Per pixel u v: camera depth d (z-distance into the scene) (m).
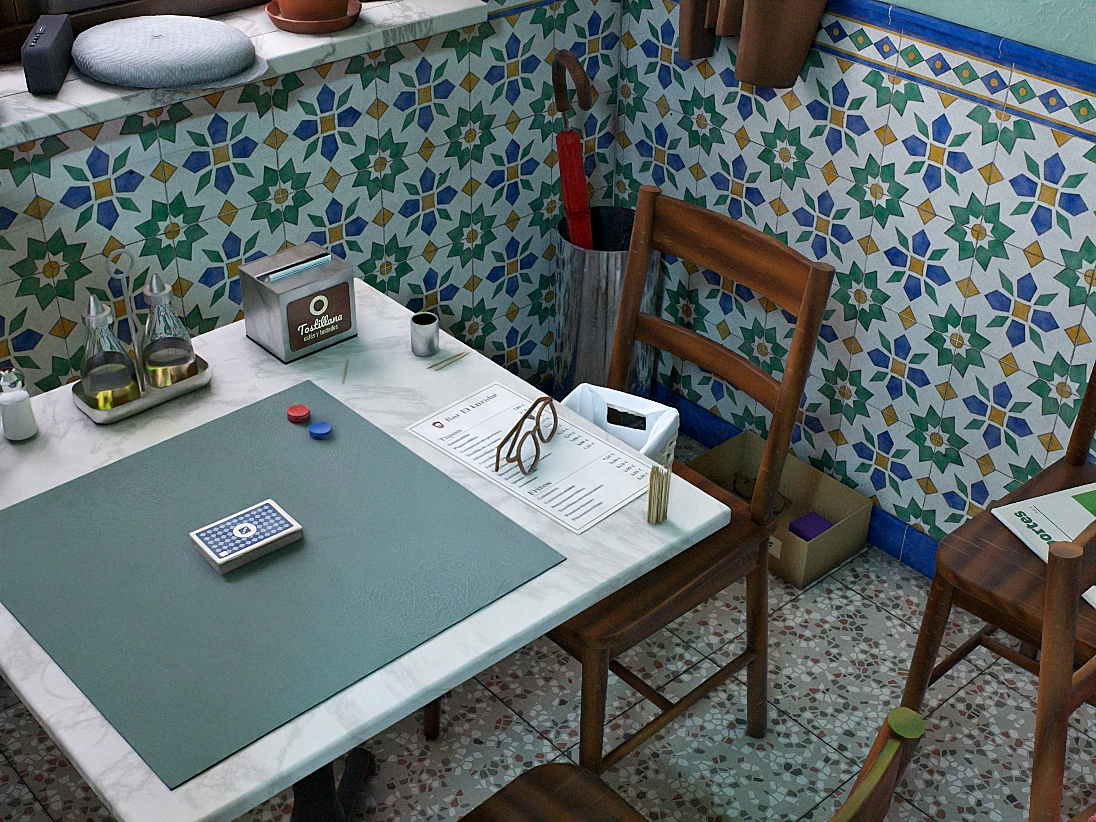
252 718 1.260
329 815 1.815
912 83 2.238
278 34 2.159
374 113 2.374
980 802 2.148
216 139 2.188
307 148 2.311
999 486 2.399
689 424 2.943
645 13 2.622
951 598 1.955
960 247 2.281
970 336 2.331
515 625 1.370
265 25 2.194
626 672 2.088
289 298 1.724
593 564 1.449
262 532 1.457
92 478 1.556
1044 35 2.038
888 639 2.449
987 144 2.176
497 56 2.505
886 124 2.304
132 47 1.983
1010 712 2.307
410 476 1.568
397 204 2.494
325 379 1.737
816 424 2.675
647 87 2.689
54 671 1.308
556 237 2.687
